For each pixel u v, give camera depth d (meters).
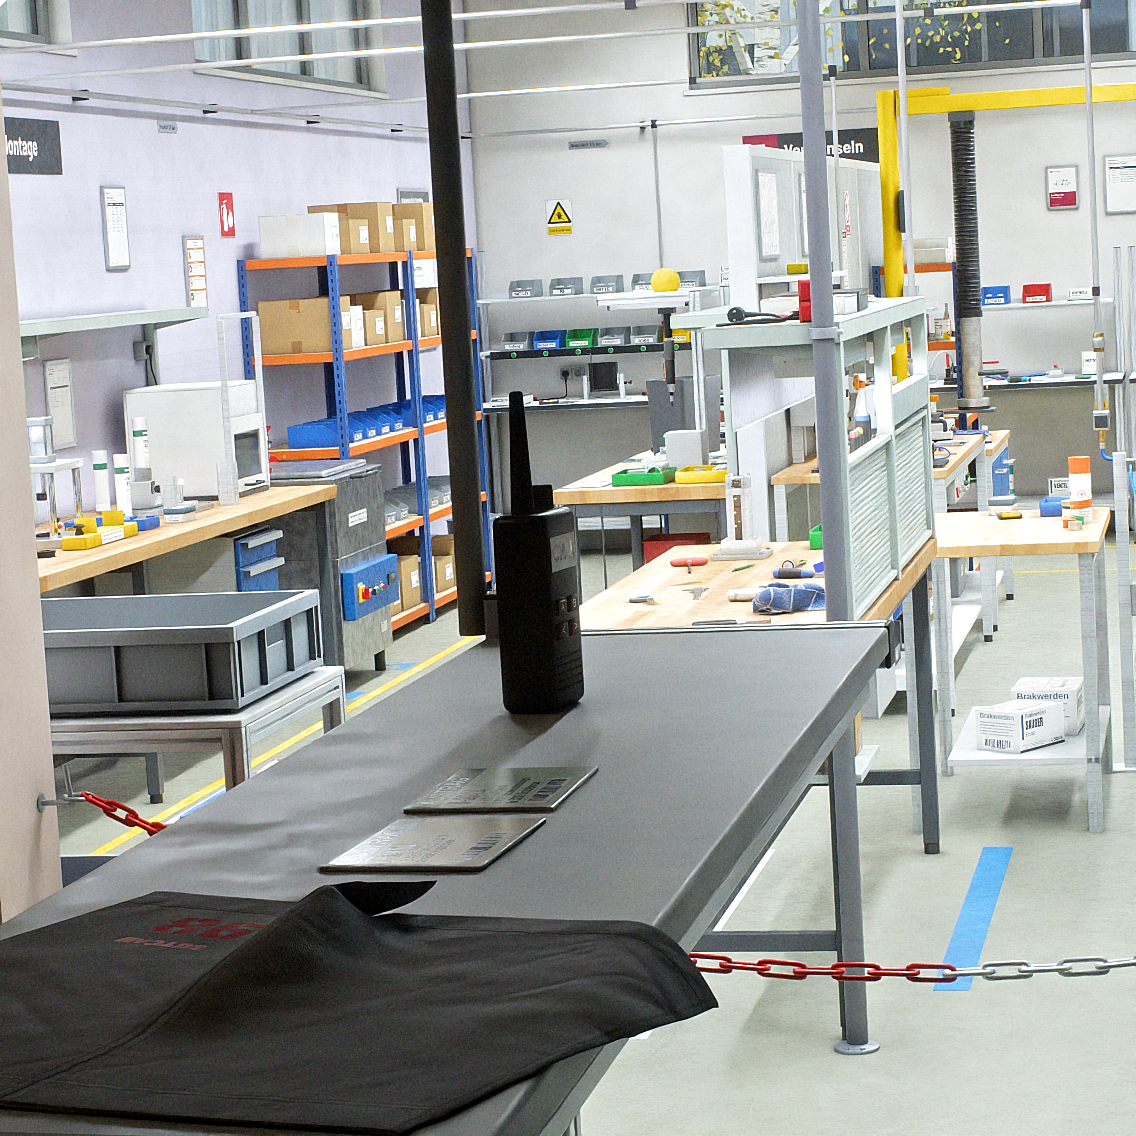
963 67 16.697
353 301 13.878
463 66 17.130
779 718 1.628
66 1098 0.947
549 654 1.686
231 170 12.996
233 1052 0.991
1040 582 14.526
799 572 7.479
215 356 12.705
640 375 17.205
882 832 8.708
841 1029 6.579
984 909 7.651
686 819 1.358
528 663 1.686
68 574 9.037
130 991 1.083
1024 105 13.756
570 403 16.602
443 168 2.019
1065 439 16.730
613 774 1.484
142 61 11.952
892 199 13.921
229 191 12.960
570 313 17.250
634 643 1.968
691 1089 6.180
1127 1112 5.848
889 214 13.931
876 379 7.275
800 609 6.831
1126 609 9.411
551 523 1.687
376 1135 0.895
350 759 1.574
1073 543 8.440
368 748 1.606
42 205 10.877
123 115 11.722
